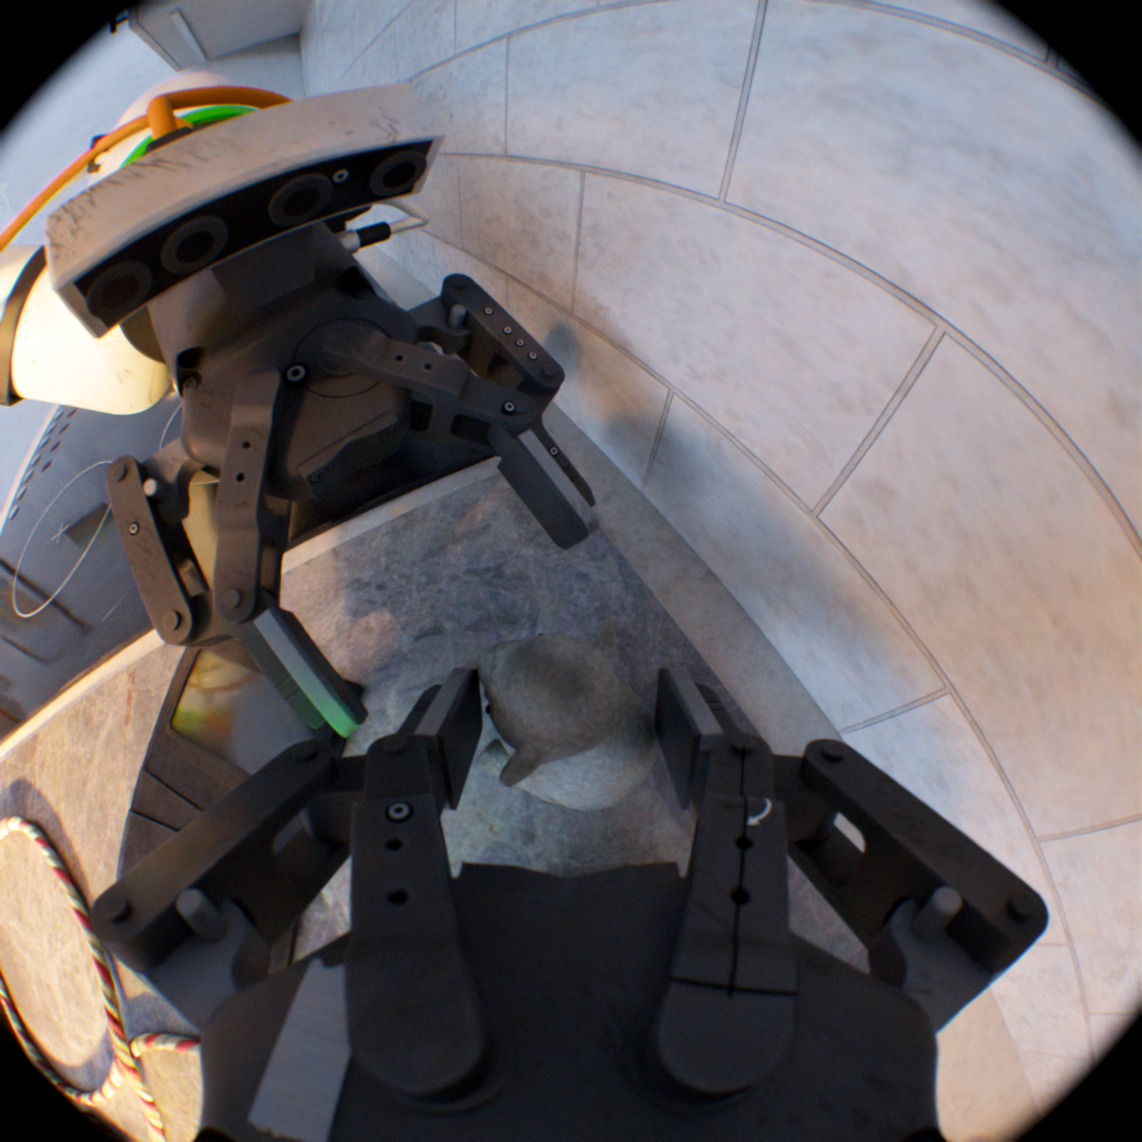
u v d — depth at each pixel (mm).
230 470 81
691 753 82
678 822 130
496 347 125
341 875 111
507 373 143
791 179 67
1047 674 61
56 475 199
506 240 193
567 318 188
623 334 160
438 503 196
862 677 128
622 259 135
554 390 130
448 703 94
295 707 88
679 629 170
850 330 81
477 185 182
